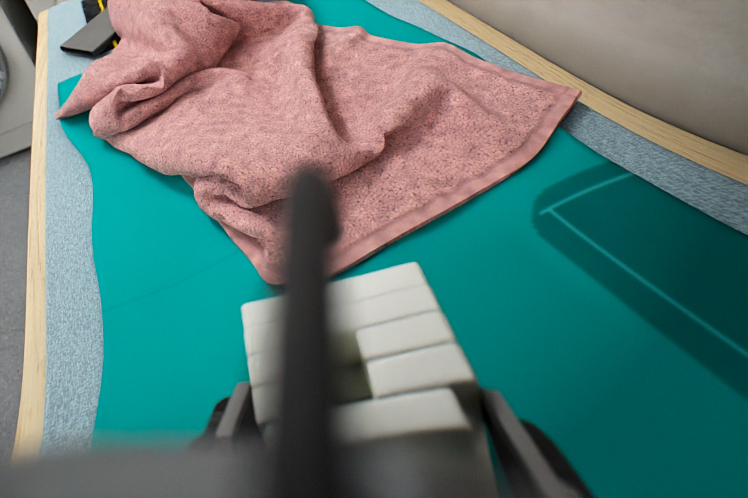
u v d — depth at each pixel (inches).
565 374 9.21
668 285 10.09
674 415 8.95
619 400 9.01
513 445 5.65
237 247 12.94
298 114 14.68
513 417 6.03
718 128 12.71
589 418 8.87
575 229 11.03
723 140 12.78
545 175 12.11
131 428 9.99
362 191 13.12
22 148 74.81
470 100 13.99
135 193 15.49
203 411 9.97
